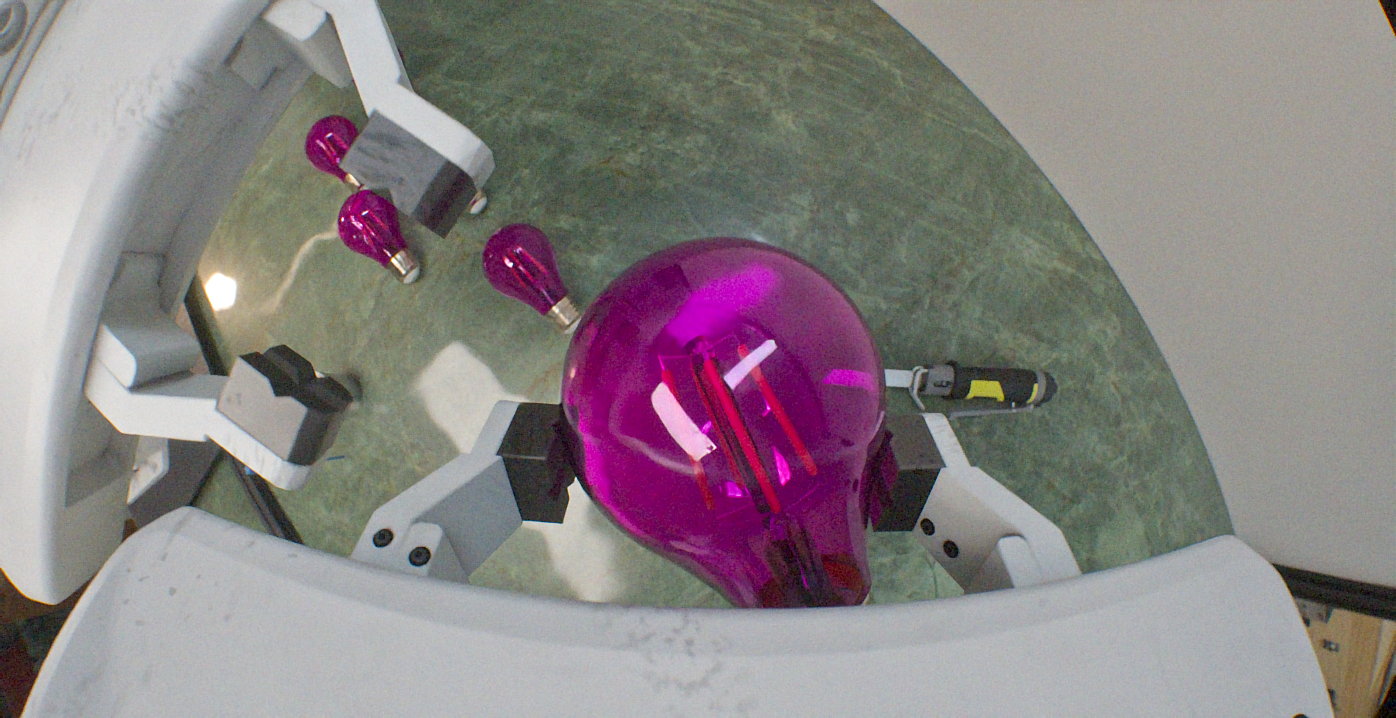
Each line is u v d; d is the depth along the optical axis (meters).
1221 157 0.229
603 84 0.433
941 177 0.430
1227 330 0.311
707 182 0.425
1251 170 0.206
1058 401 0.413
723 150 0.428
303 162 0.424
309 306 0.411
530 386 0.408
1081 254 0.427
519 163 0.425
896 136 0.433
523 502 0.089
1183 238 0.314
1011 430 0.410
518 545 0.396
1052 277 0.424
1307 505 0.255
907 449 0.085
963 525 0.077
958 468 0.080
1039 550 0.062
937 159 0.432
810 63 0.438
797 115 0.432
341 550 0.391
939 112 0.437
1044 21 0.302
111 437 0.058
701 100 0.432
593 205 0.422
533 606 0.051
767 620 0.050
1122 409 0.414
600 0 0.442
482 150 0.065
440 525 0.073
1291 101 0.138
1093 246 0.428
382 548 0.062
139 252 0.052
